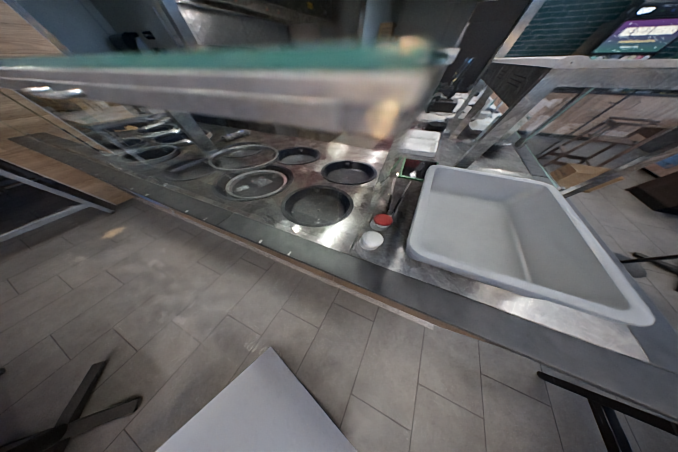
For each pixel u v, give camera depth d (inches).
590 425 26.67
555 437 25.85
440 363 32.24
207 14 110.35
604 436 22.13
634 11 79.98
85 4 70.96
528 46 106.44
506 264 15.99
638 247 51.65
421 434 26.14
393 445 25.41
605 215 62.25
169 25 67.46
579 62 12.72
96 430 26.64
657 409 9.40
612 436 21.63
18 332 36.42
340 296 41.52
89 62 5.21
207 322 37.58
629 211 63.78
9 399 29.16
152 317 38.39
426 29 150.19
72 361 32.82
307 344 34.54
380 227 18.22
